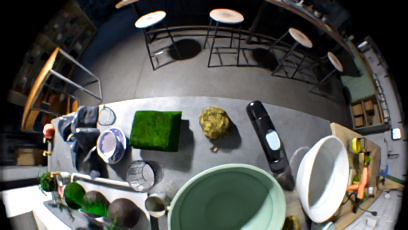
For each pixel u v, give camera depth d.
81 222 0.327
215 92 1.272
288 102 1.272
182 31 1.295
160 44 1.289
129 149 0.359
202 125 0.347
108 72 1.282
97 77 1.201
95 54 1.296
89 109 0.332
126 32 1.303
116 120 0.361
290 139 0.360
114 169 0.358
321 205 0.286
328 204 0.270
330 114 1.273
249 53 1.286
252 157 0.359
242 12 1.314
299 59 1.291
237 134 0.360
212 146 0.359
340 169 0.268
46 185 0.273
